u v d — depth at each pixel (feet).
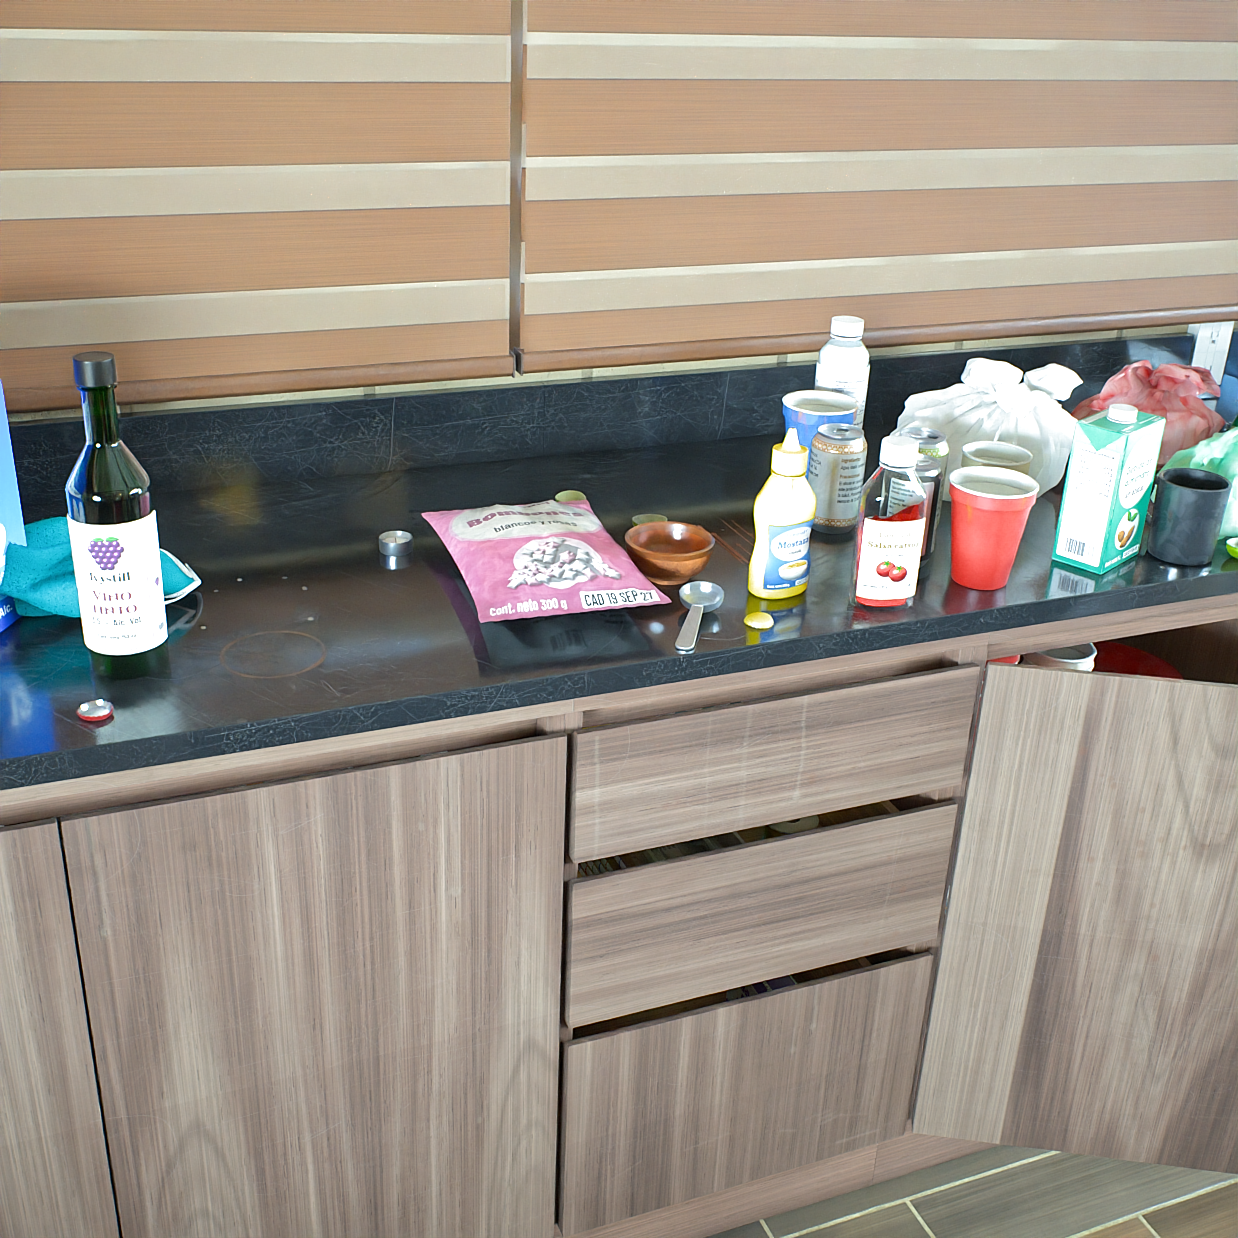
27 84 5.035
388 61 5.456
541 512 5.354
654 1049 5.488
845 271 6.571
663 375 6.552
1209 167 7.106
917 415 6.131
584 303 6.154
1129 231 7.081
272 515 5.727
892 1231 6.437
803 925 5.519
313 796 4.469
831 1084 5.964
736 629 4.955
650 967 5.306
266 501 5.860
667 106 5.938
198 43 5.186
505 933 4.981
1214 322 7.514
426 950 4.882
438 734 4.751
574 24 5.661
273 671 4.551
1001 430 6.005
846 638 4.993
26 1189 4.663
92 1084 4.595
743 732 5.016
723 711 4.945
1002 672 5.333
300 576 5.211
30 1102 4.535
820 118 6.217
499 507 5.367
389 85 5.492
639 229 6.112
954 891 5.756
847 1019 5.836
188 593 5.045
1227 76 6.926
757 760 5.093
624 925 5.174
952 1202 6.598
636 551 5.187
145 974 4.503
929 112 6.403
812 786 5.243
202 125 5.302
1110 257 7.102
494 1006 5.098
